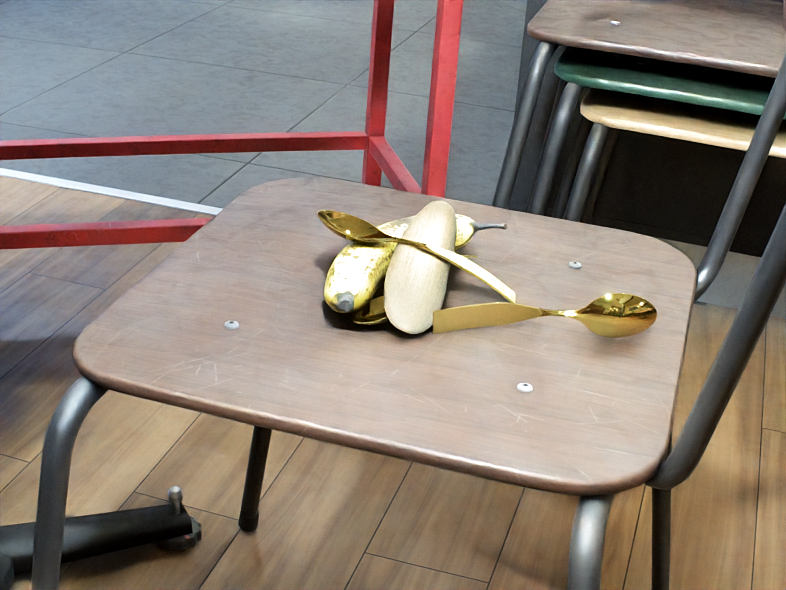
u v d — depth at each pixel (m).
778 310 1.887
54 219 2.033
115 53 2.983
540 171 1.298
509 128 2.644
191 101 2.663
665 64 1.348
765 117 0.886
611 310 0.809
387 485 1.413
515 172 1.303
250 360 0.764
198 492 1.371
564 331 0.830
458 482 1.428
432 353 0.789
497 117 2.709
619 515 1.387
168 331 0.793
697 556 1.324
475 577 1.271
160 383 0.731
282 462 1.439
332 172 2.321
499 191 1.313
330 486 1.403
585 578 0.651
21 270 1.849
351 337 0.801
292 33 3.261
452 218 0.892
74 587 1.204
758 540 1.356
